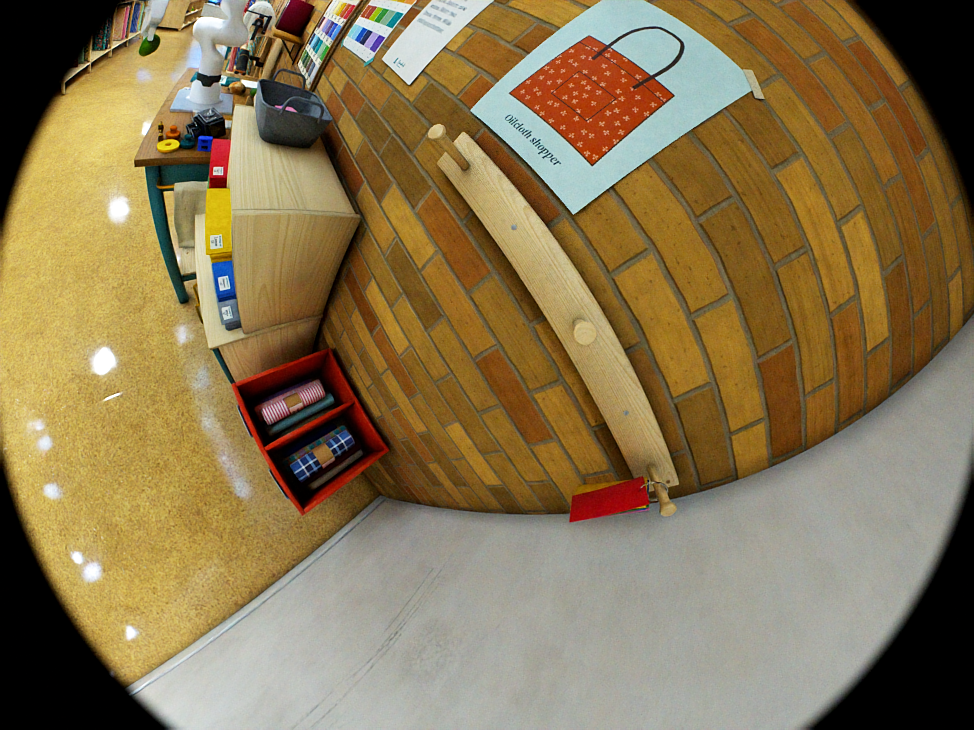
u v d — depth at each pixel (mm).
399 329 493
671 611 126
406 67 268
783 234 126
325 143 461
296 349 732
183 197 304
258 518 584
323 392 693
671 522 249
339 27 272
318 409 698
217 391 678
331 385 792
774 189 115
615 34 123
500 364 385
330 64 358
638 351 268
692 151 156
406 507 834
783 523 107
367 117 359
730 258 175
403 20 219
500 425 429
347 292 572
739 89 84
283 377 609
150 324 440
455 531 547
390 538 637
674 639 90
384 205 409
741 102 92
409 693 109
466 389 443
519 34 174
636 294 250
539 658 145
